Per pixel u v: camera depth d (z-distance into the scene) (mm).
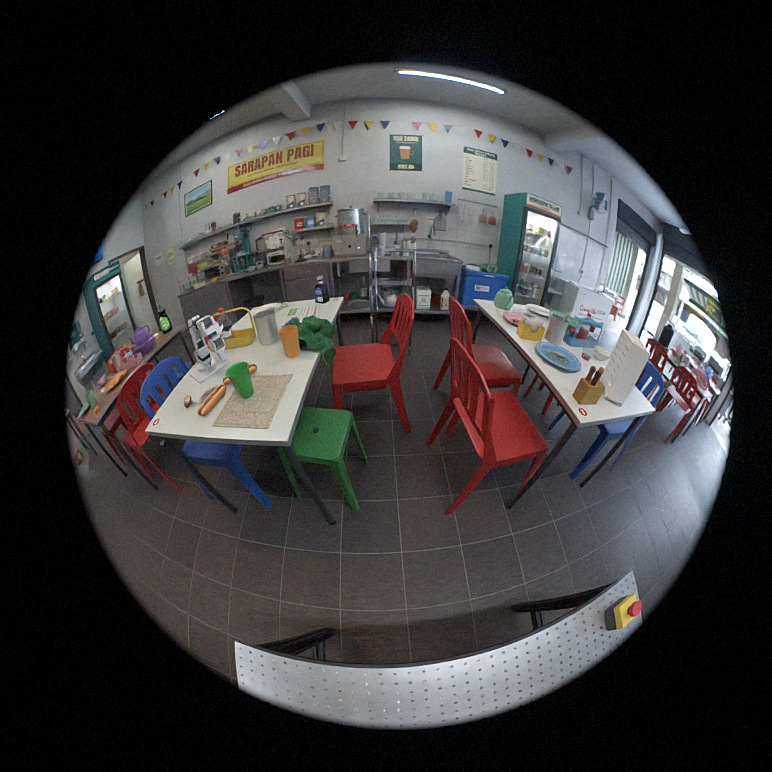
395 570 889
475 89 725
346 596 771
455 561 918
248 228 2170
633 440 1418
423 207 2369
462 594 782
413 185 2151
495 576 834
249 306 2521
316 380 1975
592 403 676
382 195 2231
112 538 450
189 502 978
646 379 922
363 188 2141
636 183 1016
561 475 1256
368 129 1516
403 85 823
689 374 974
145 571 469
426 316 3153
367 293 3155
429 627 660
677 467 1053
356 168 1930
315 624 636
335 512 1111
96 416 484
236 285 2460
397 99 1149
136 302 2469
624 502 996
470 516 1105
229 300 2359
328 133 1484
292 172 1815
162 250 1908
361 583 829
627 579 228
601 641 129
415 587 822
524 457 910
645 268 2563
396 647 580
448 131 1533
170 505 913
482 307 1380
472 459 1394
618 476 1170
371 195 2219
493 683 147
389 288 2930
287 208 2059
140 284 2410
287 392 696
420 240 2685
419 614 715
